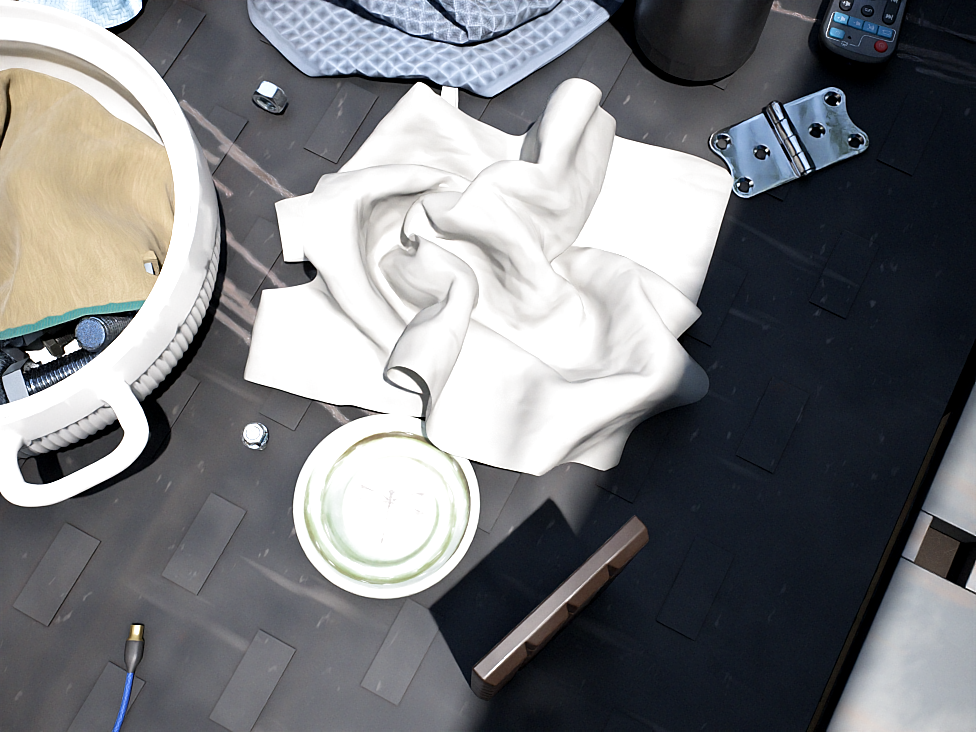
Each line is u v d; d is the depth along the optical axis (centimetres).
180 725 65.1
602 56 77.1
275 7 77.2
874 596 71.2
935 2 78.5
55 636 66.5
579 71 76.7
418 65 75.2
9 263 66.5
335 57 75.9
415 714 65.3
